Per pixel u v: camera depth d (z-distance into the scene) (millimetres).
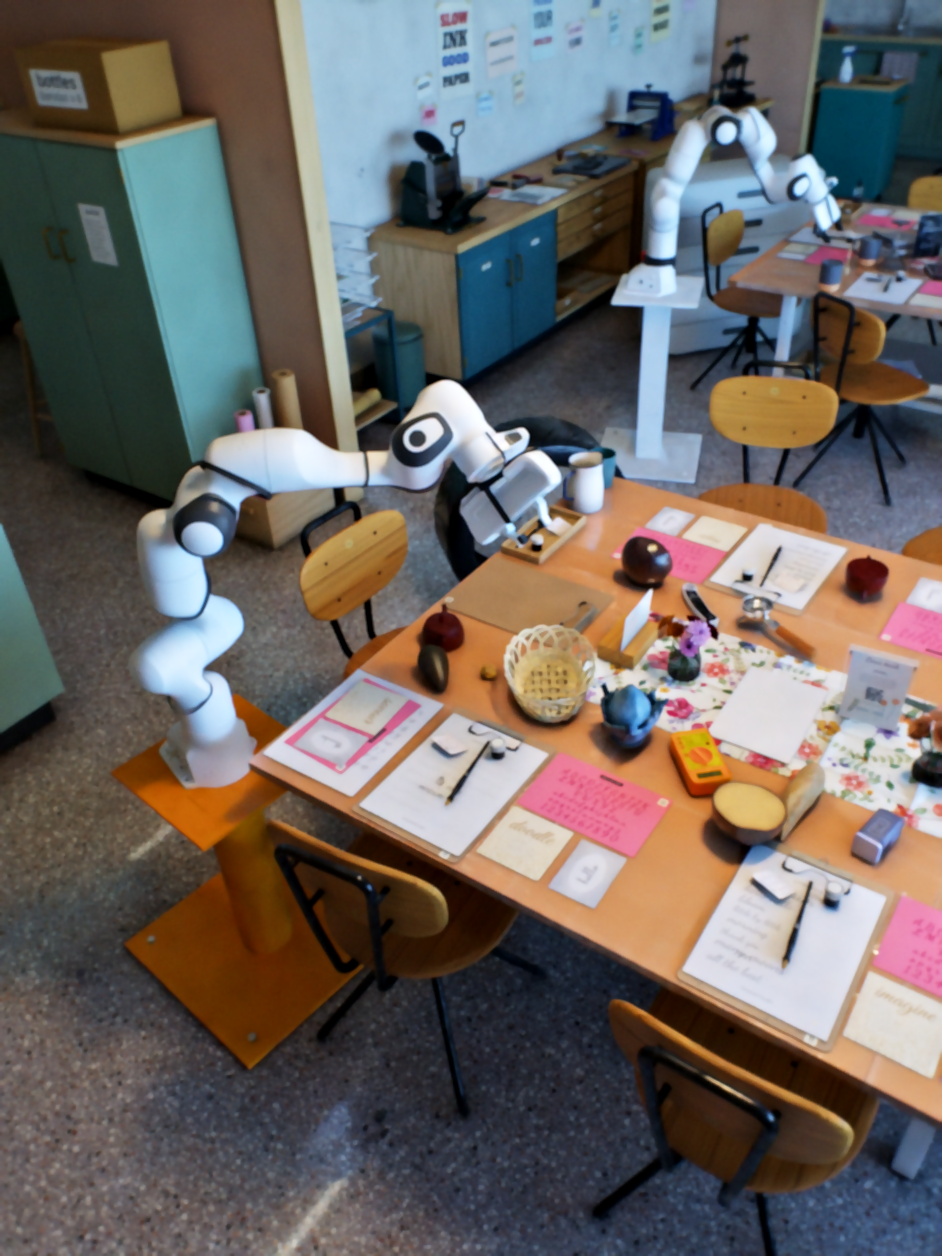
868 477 4345
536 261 5289
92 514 4334
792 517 3138
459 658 2233
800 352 4786
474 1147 2134
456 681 2170
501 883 1735
